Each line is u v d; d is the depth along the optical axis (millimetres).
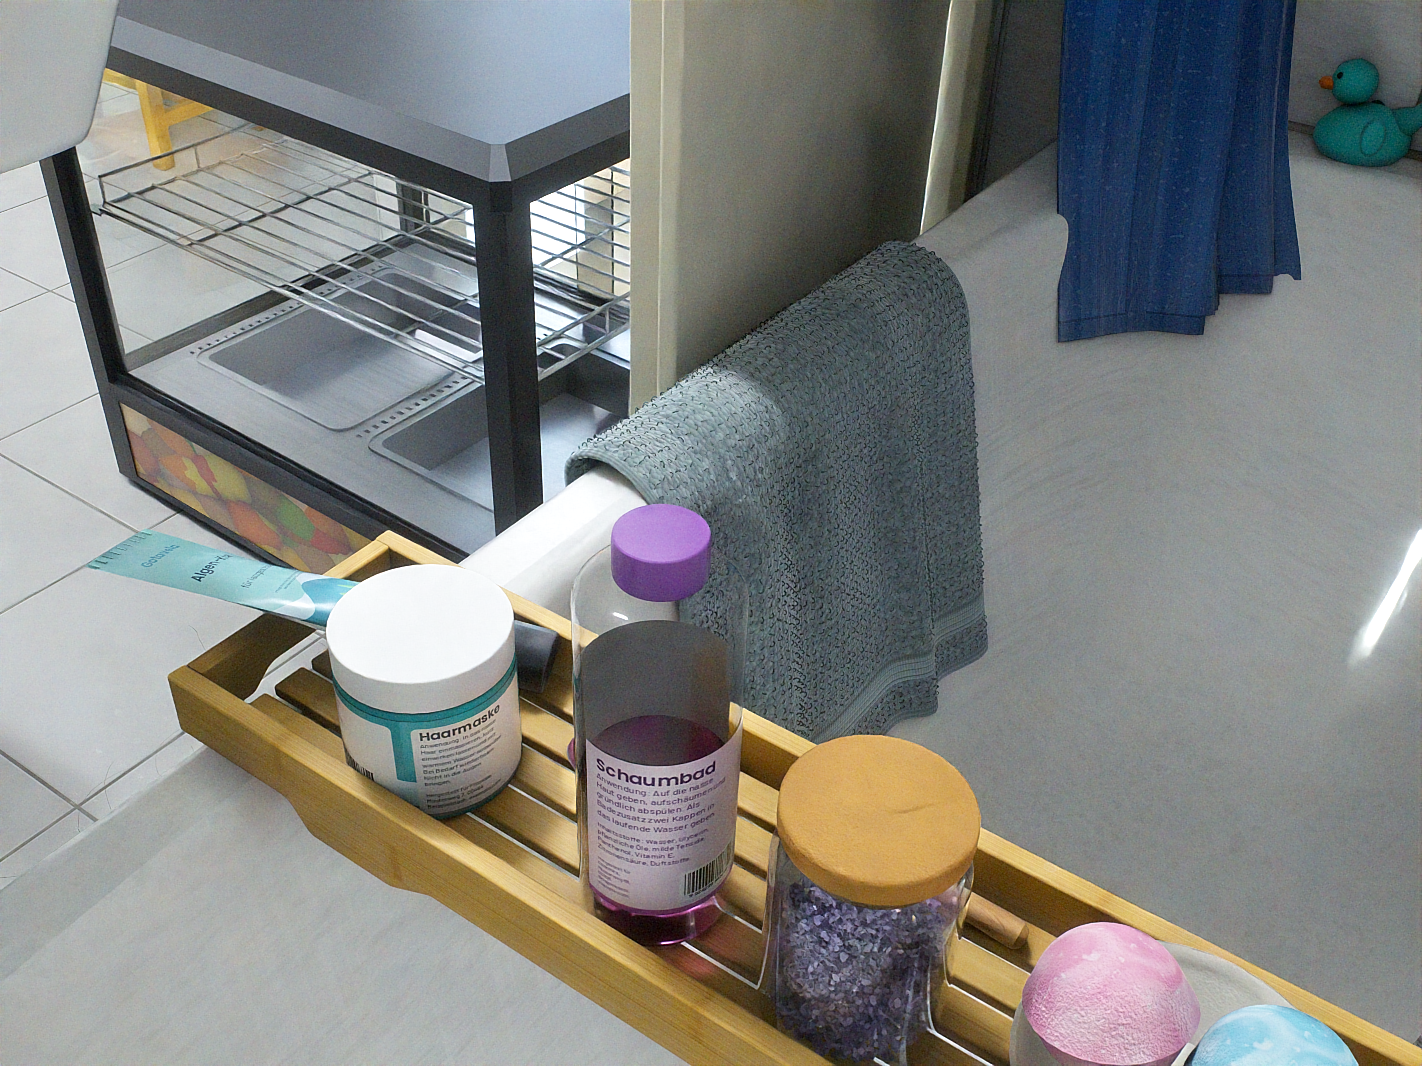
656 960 532
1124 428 1295
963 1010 544
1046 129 1506
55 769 1355
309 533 1522
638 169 892
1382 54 1286
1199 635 1290
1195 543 1302
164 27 1298
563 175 1141
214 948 623
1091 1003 469
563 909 550
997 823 1184
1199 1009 484
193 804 631
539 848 604
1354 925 1095
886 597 1099
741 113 947
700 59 853
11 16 521
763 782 644
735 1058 517
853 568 1033
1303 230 1287
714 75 882
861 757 499
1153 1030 466
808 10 1027
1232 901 1129
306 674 683
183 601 1560
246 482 1553
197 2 1361
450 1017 786
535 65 1248
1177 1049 468
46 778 1346
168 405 1593
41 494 1711
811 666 1024
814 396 947
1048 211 1187
